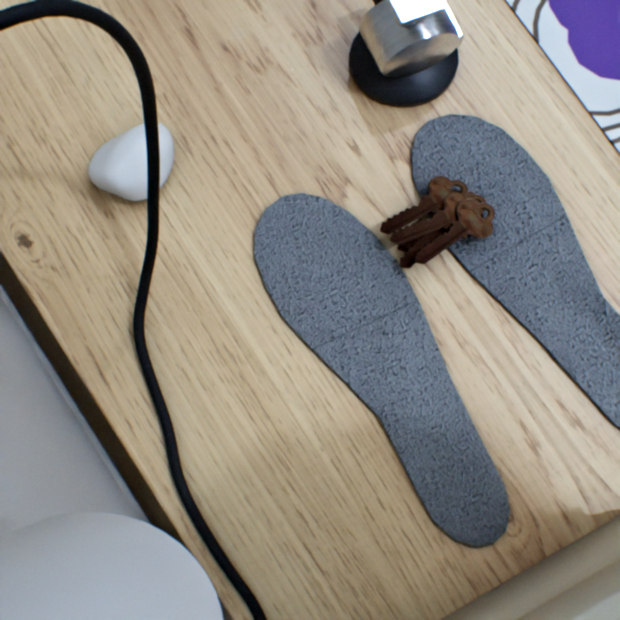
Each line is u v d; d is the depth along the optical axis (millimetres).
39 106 486
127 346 466
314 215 473
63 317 469
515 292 467
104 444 509
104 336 467
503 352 466
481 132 480
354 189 479
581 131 484
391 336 464
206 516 454
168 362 465
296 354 466
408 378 461
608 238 475
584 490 456
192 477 456
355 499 455
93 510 416
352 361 462
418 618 446
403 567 450
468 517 450
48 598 108
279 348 466
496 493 452
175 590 142
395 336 464
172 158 470
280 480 456
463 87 488
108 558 134
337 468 457
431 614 447
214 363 465
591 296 467
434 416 458
